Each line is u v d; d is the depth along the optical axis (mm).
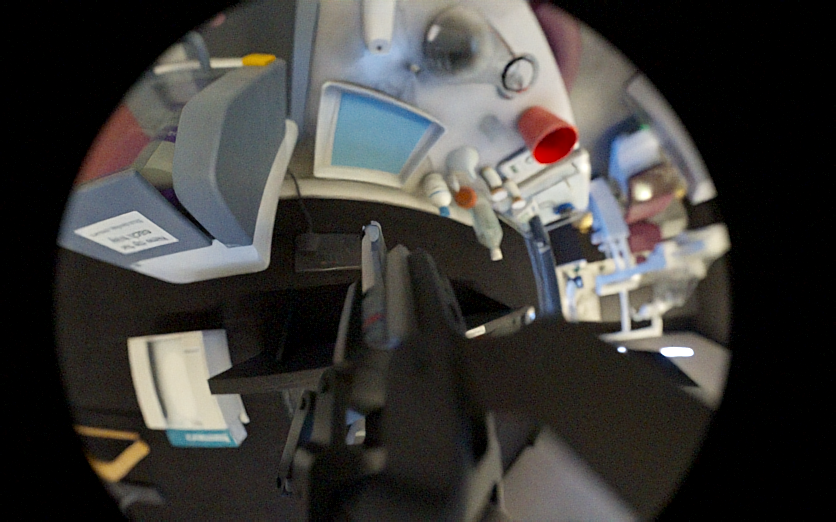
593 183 608
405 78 90
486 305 420
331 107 124
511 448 617
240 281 219
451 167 291
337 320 300
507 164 246
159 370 81
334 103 118
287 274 265
